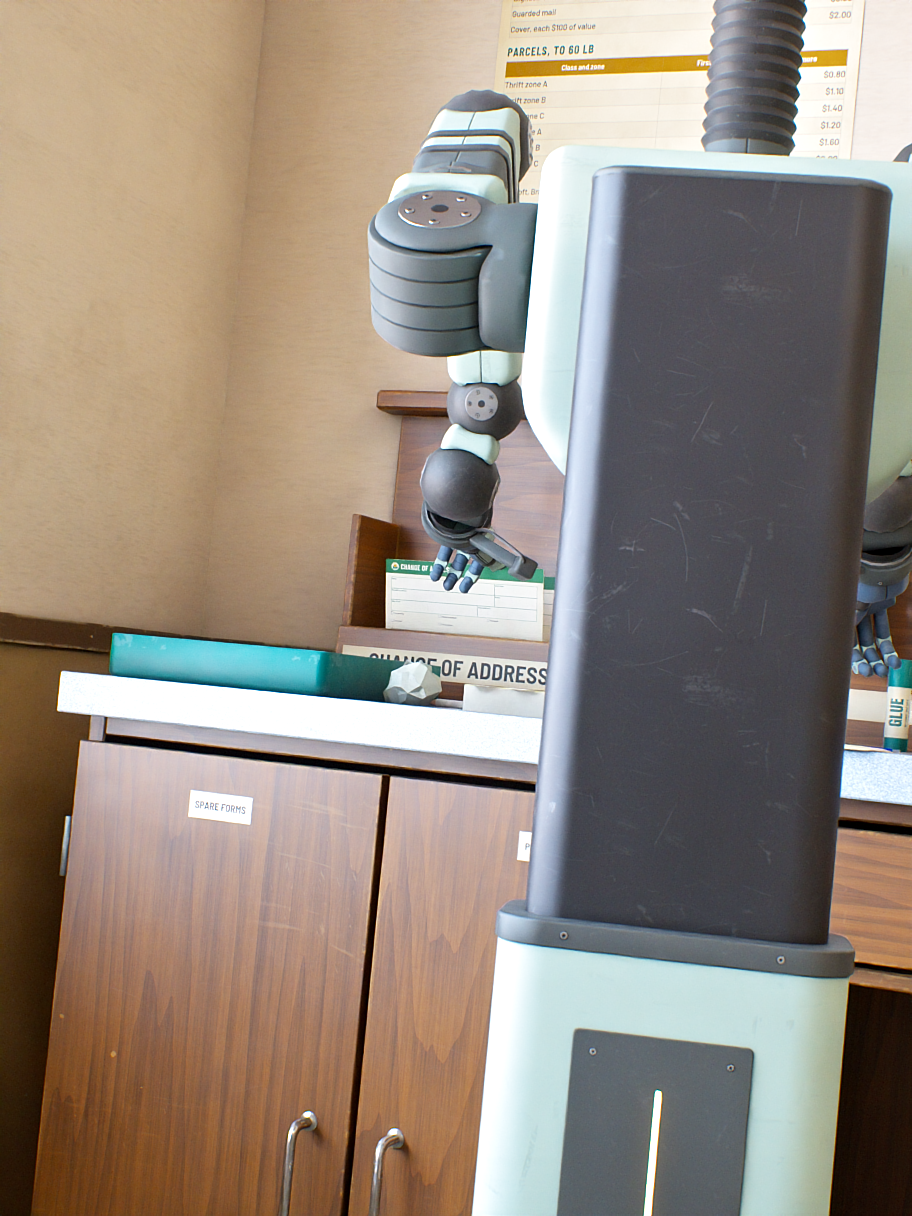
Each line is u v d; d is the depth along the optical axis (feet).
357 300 8.111
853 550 3.734
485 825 5.805
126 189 7.518
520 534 7.697
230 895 6.128
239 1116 6.055
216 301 8.202
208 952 6.143
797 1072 3.615
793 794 3.689
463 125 5.139
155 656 6.374
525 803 5.760
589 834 3.739
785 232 3.751
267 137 8.345
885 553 6.009
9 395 6.924
